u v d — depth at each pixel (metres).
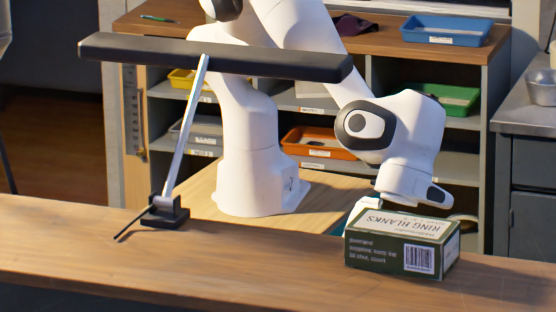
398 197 2.680
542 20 4.579
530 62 4.510
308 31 2.795
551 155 4.065
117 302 2.474
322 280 2.327
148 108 4.728
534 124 4.027
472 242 4.735
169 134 4.832
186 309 2.440
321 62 2.589
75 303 2.498
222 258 2.400
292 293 2.287
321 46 2.820
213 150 4.703
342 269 2.362
